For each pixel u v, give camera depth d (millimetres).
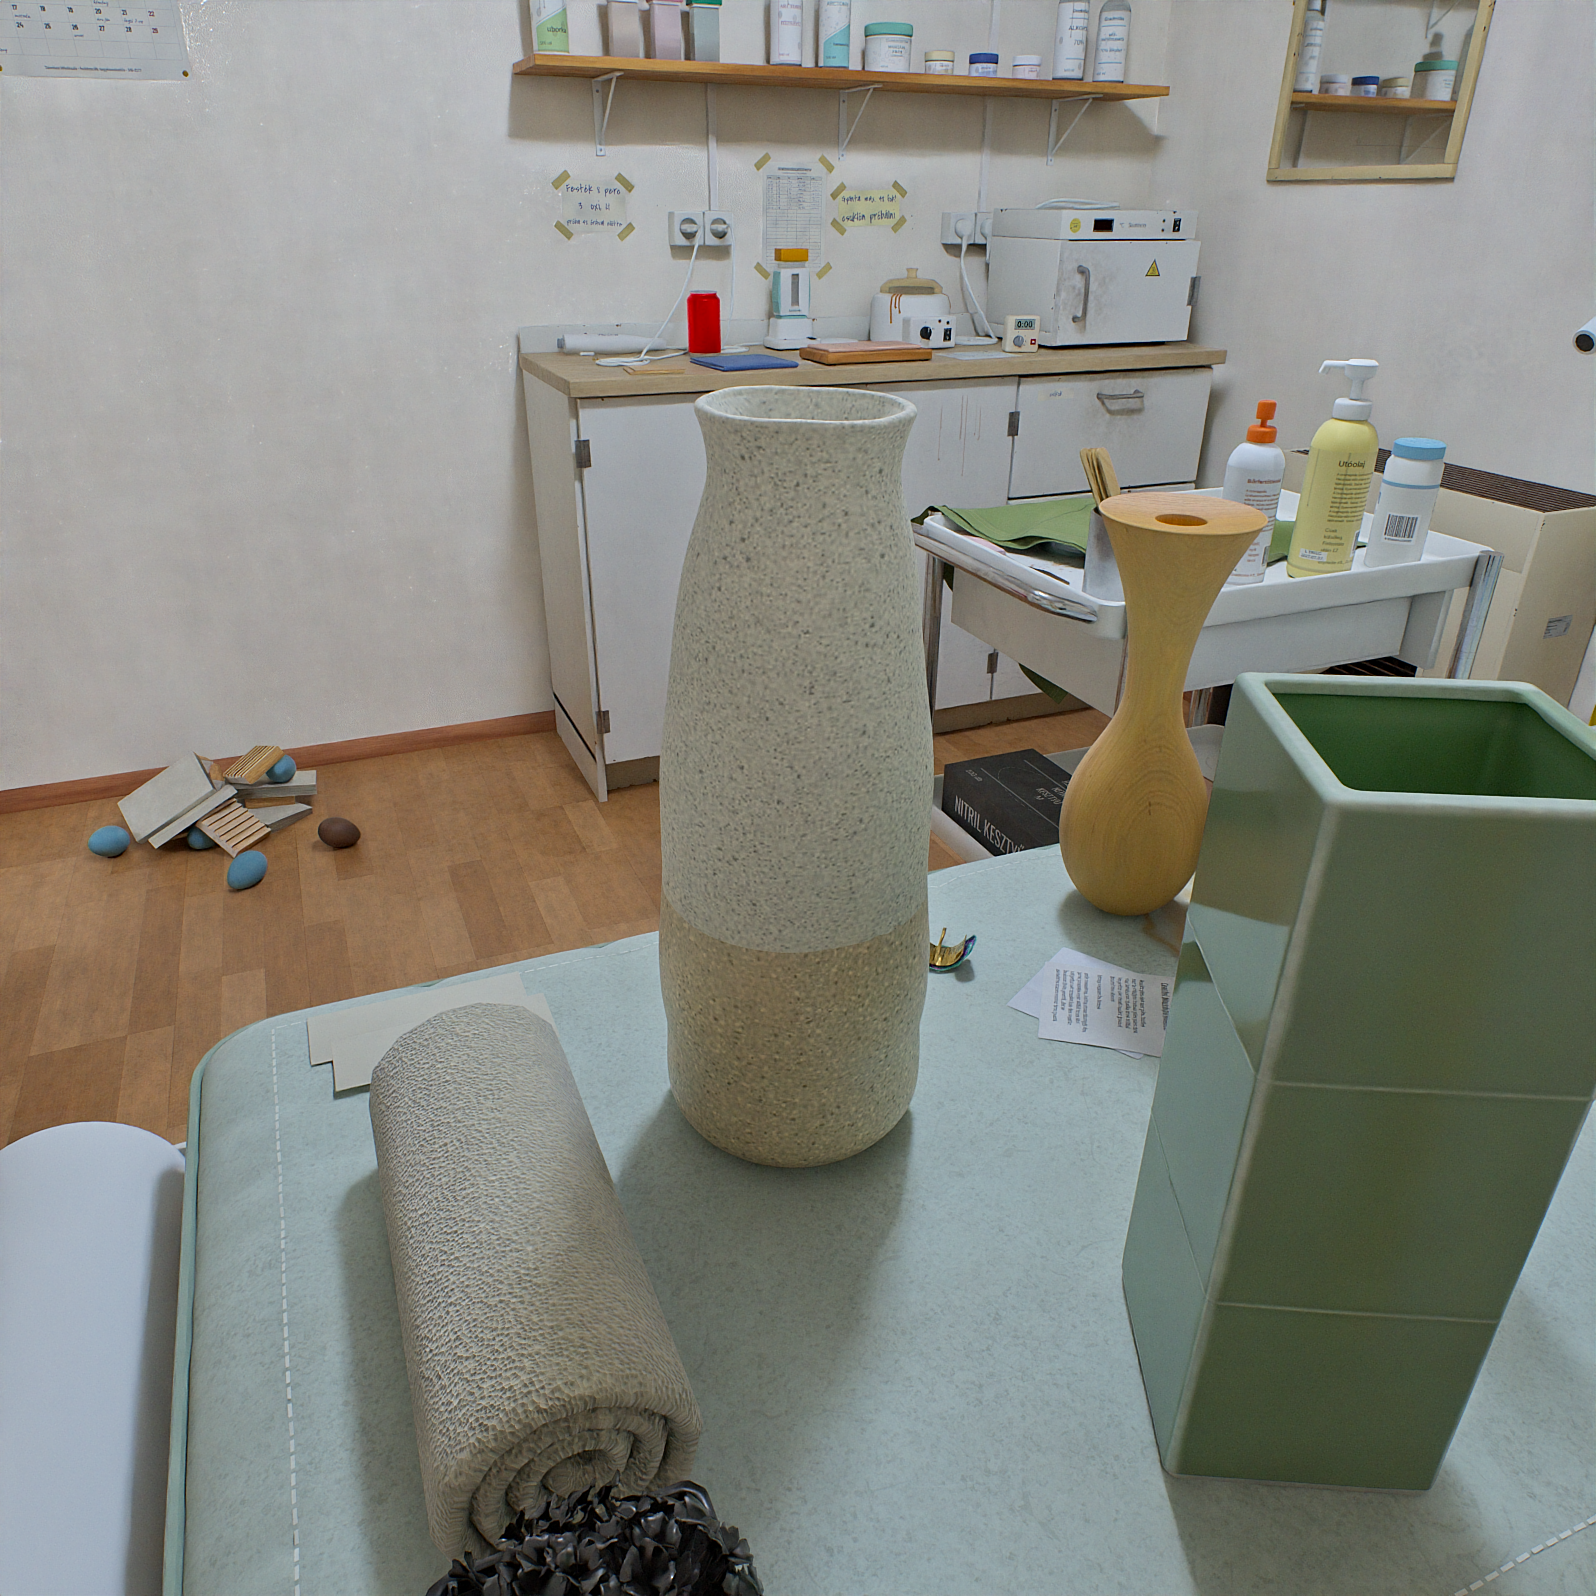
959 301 2768
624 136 2343
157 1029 1788
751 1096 580
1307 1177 391
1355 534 1133
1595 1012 354
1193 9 2609
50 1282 622
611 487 2179
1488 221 2075
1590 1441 485
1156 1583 436
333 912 2085
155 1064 1716
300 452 2355
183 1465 498
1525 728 407
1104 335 2535
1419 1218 396
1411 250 2222
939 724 2799
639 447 2167
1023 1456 478
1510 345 2077
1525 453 2086
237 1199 610
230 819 2272
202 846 2266
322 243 2219
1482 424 2151
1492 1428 491
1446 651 2058
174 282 2154
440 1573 435
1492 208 2064
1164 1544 446
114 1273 642
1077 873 814
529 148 2287
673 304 2517
